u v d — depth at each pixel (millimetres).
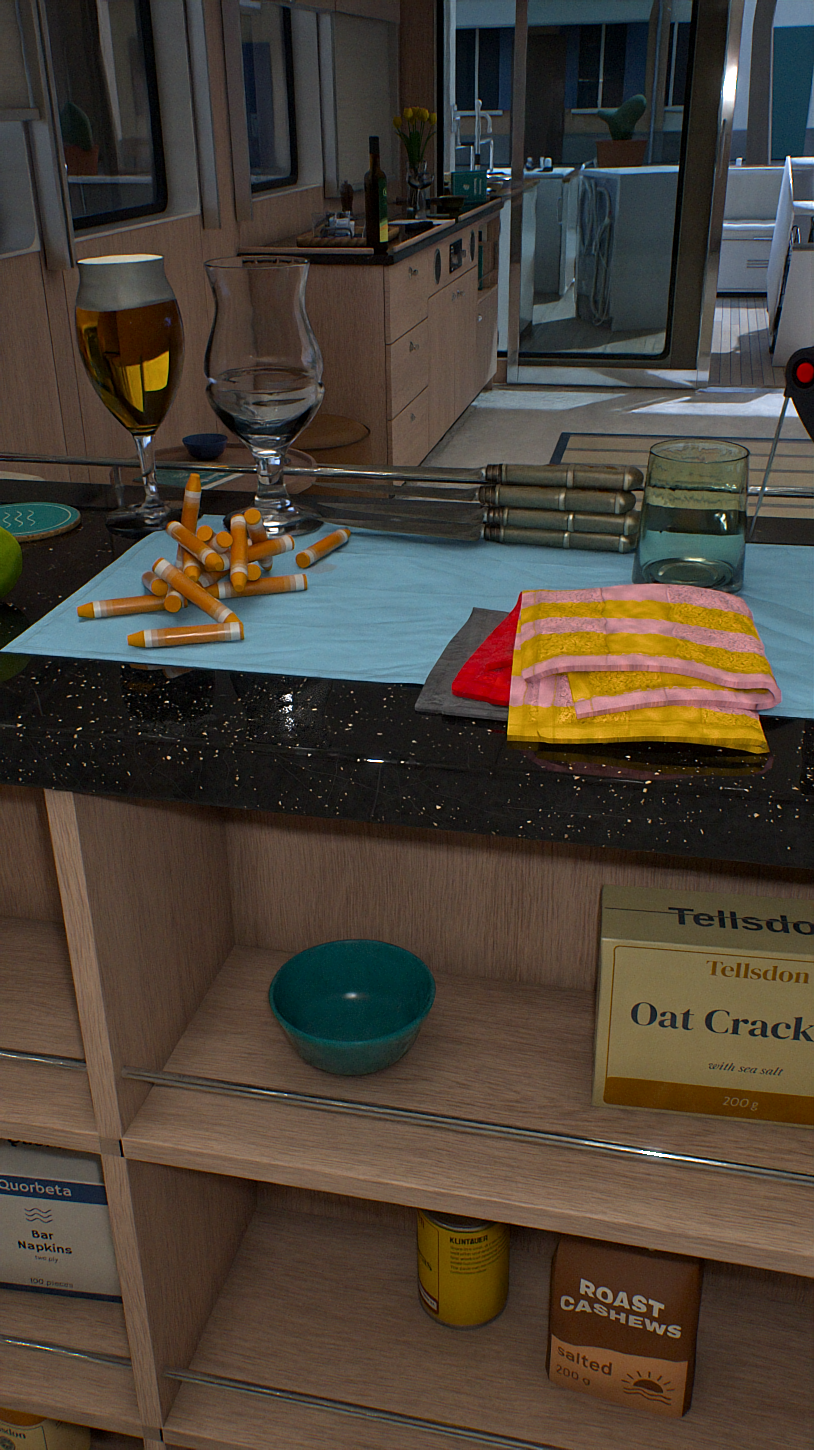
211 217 3792
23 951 1008
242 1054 894
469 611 822
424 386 4663
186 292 3731
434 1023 920
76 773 690
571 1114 836
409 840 931
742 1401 959
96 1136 830
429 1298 1020
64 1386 980
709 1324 1018
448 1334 1013
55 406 3033
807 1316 1024
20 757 694
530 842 908
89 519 1023
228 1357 998
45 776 695
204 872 929
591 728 648
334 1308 1036
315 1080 869
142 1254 877
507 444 5311
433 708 690
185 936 903
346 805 659
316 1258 1080
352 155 5204
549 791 627
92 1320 1031
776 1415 949
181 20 3553
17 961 997
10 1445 1153
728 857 621
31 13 2708
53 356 3009
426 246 4416
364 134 5358
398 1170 795
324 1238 1099
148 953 839
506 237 6566
